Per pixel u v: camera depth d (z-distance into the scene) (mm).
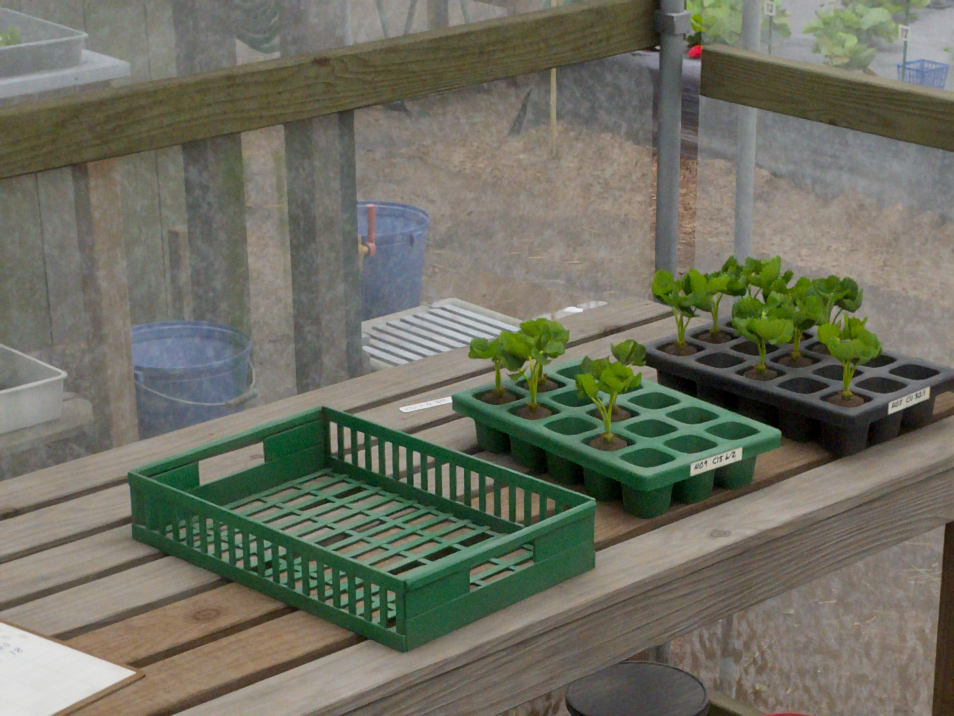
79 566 2444
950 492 2755
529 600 2369
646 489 2512
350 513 2560
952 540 2881
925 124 3018
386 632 2269
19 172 2637
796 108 3164
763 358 2789
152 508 2512
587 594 2382
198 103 2771
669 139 3284
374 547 2480
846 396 2713
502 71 3077
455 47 3011
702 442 2613
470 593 2308
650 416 2664
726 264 2953
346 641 2297
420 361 3020
